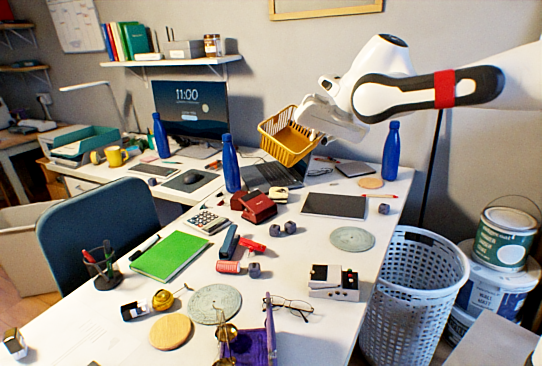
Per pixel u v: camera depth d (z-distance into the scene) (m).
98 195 1.058
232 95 1.861
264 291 0.873
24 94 2.995
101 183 1.801
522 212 1.258
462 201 1.485
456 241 1.579
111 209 1.105
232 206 1.264
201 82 1.654
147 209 1.220
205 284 0.913
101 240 1.103
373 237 1.044
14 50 2.763
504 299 1.240
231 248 1.008
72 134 2.001
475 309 1.323
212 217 1.203
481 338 0.888
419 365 1.300
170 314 0.809
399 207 1.206
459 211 1.511
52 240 0.979
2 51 2.861
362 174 1.466
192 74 1.938
